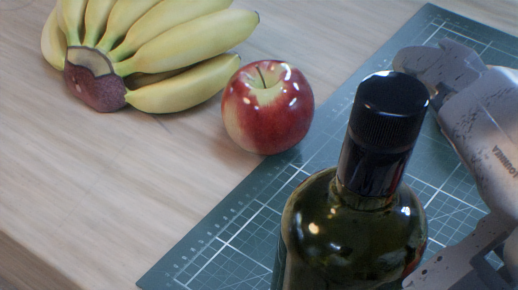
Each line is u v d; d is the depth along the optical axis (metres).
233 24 0.551
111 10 0.575
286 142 0.517
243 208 0.513
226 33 0.549
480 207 0.514
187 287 0.469
